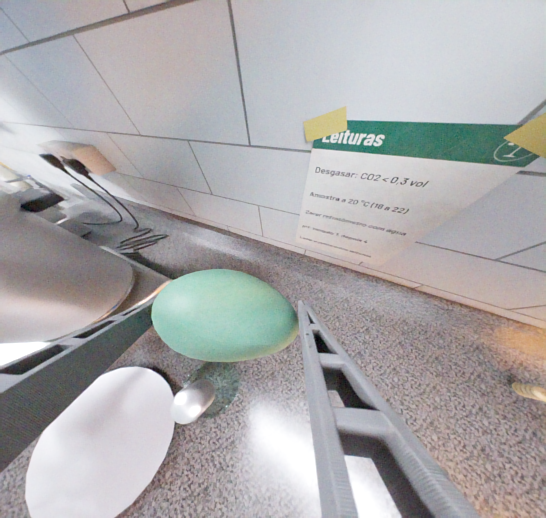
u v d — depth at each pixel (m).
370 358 0.277
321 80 0.118
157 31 0.135
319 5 0.093
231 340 0.064
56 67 0.210
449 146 0.117
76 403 0.250
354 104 0.121
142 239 0.509
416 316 0.317
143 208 0.494
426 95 0.104
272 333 0.071
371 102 0.116
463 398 0.239
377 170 0.149
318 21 0.098
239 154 0.202
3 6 0.172
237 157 0.207
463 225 0.160
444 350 0.278
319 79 0.118
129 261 0.378
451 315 0.267
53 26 0.167
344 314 0.327
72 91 0.233
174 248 0.478
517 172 0.115
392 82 0.105
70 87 0.229
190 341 0.063
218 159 0.224
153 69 0.161
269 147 0.178
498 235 0.154
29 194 0.234
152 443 0.219
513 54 0.082
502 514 0.178
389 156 0.137
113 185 0.488
